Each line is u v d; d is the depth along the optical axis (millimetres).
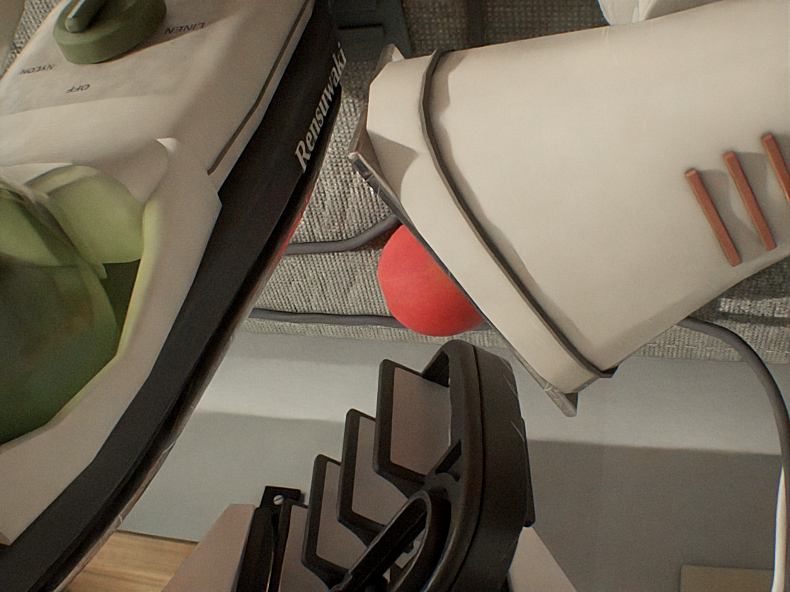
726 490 481
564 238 166
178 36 277
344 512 91
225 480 536
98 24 270
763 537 460
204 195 248
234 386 580
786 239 166
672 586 452
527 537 104
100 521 228
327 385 569
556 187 159
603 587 458
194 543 345
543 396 539
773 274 435
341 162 434
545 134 156
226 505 525
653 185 157
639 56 157
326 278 507
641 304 179
